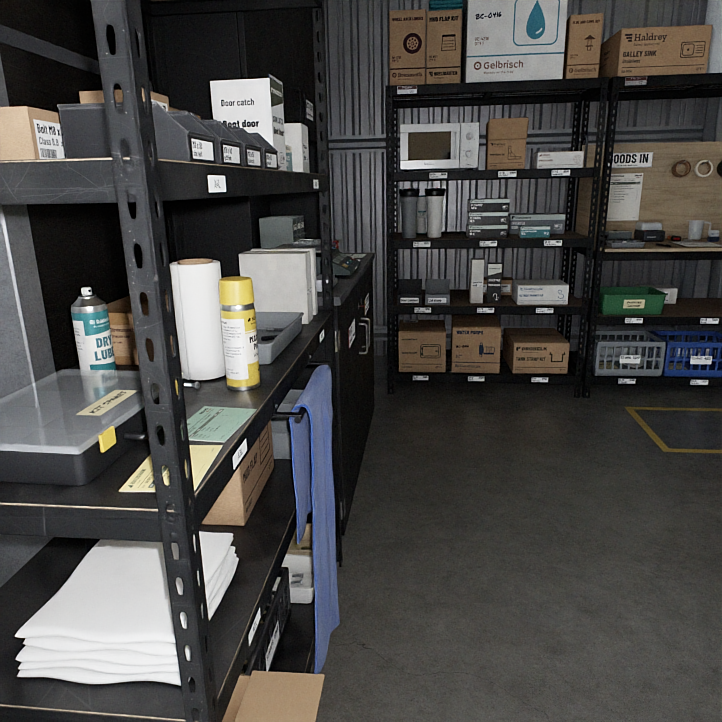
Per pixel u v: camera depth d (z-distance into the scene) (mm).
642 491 2550
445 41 3220
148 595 943
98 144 772
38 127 792
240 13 1710
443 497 2534
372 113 4169
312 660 1576
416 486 2631
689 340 3797
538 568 2056
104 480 797
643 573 2018
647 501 2470
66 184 618
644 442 3025
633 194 3839
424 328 3771
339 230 4427
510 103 3778
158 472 703
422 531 2289
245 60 1745
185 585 746
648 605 1866
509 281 3879
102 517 733
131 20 572
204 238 1910
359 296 2563
